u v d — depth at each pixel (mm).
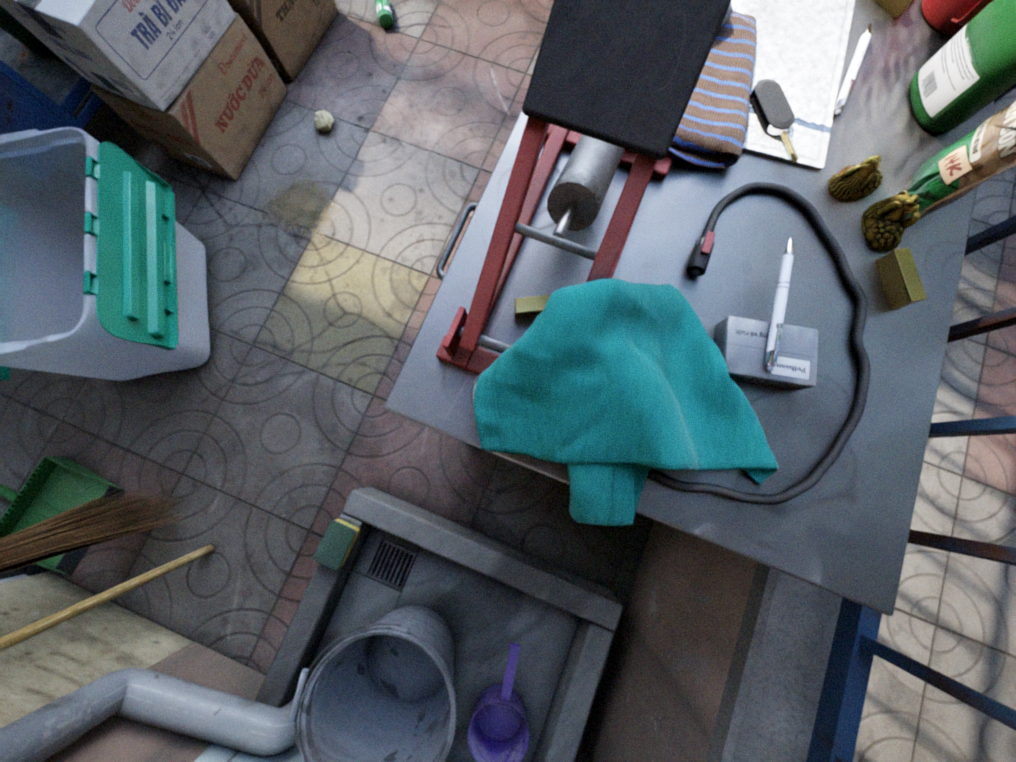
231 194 1273
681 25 256
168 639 992
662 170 424
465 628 988
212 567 1055
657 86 267
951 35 466
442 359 387
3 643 641
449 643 913
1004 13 365
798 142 438
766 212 426
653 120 273
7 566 727
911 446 377
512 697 910
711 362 368
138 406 1141
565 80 276
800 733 539
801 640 561
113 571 1055
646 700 773
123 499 1091
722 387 362
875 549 360
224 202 1268
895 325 401
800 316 403
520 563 930
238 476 1100
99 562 1059
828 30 467
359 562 1020
